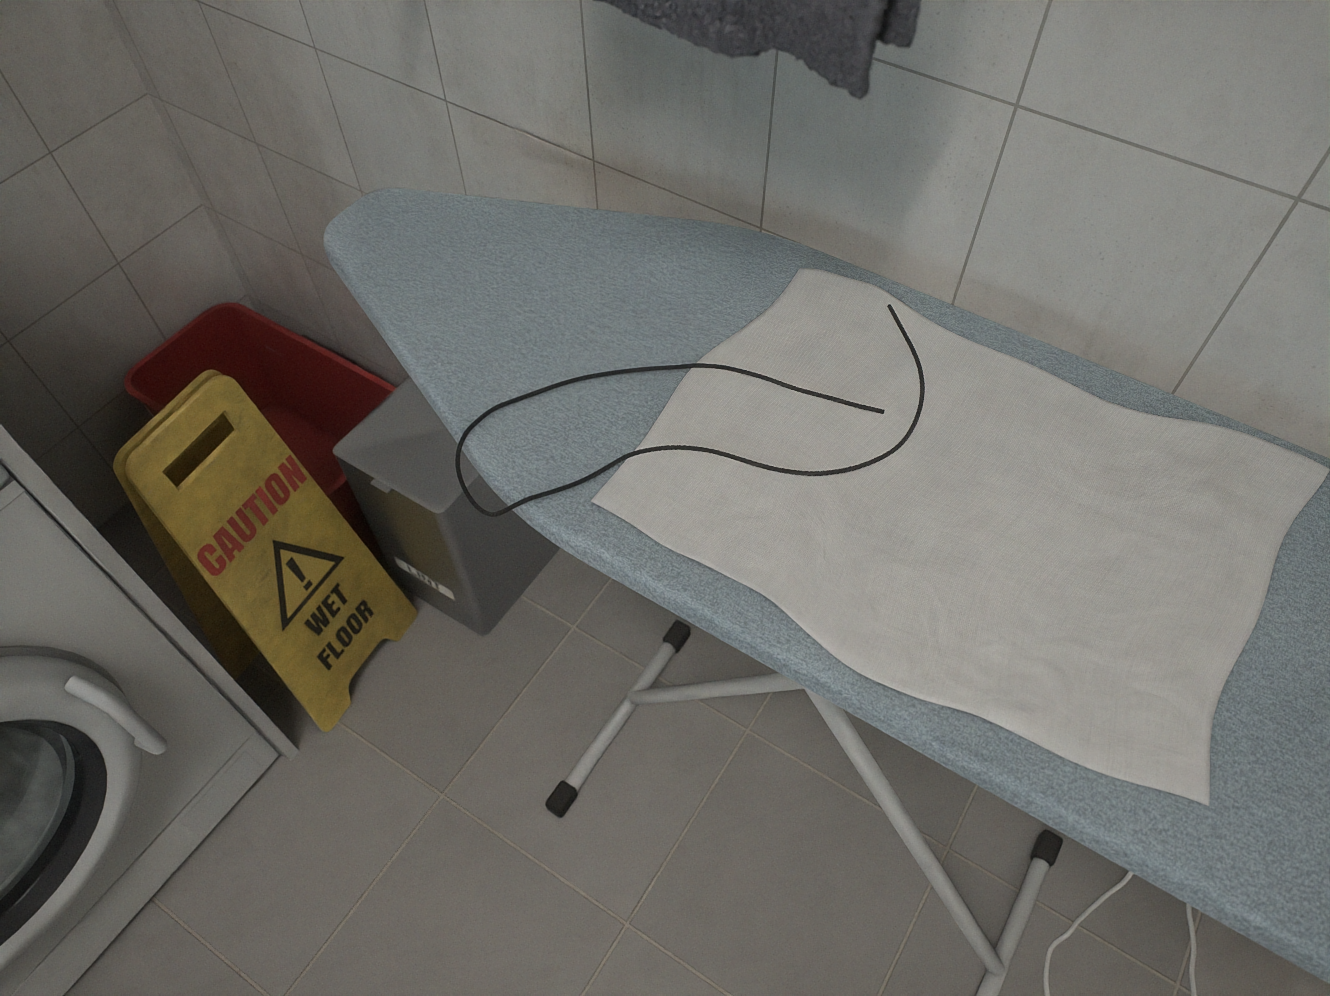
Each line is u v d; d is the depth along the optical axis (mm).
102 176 1405
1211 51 605
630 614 1587
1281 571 636
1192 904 534
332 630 1404
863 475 681
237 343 1711
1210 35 599
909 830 1073
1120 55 637
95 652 1026
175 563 1218
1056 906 1325
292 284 1598
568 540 657
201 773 1284
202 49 1243
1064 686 588
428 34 989
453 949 1295
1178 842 535
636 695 1452
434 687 1513
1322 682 591
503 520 1425
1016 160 731
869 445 696
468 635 1565
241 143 1359
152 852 1273
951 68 707
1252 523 657
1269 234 666
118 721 981
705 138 885
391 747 1457
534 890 1338
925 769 1436
